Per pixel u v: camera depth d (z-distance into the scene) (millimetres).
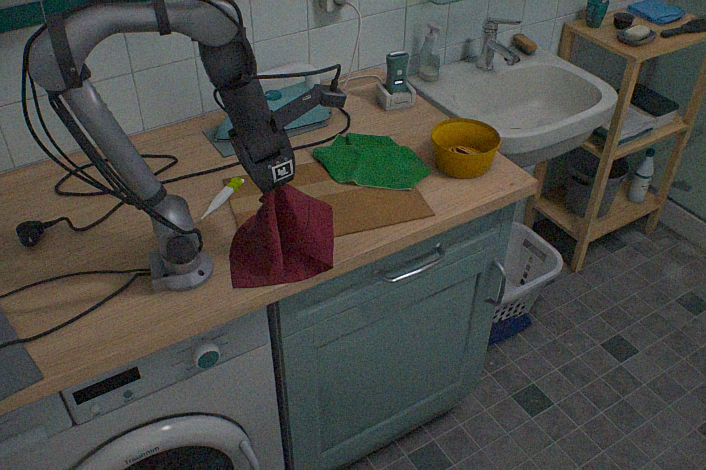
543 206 2598
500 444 1970
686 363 2204
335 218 1334
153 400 1242
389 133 1590
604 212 2534
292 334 1347
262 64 1667
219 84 993
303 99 1070
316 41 1714
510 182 1441
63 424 1148
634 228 2749
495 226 1534
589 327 2328
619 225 2520
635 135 2267
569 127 1742
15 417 1081
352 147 1492
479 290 1638
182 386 1264
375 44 1820
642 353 2239
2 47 1319
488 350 2247
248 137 1060
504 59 2016
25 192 1402
